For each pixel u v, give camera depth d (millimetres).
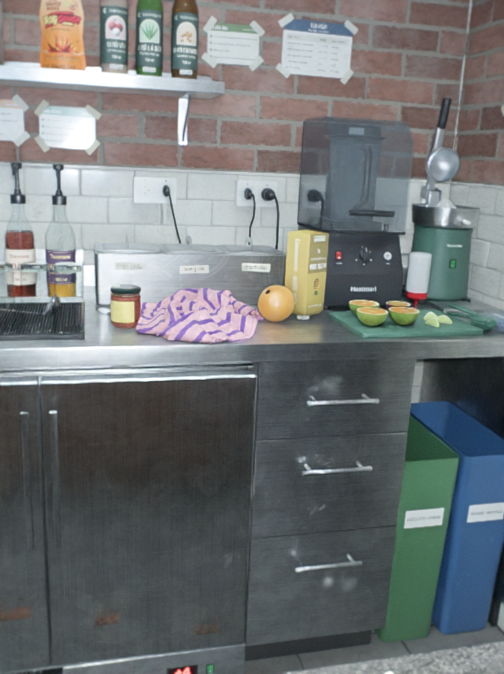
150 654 1566
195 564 1521
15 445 1348
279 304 1587
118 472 1416
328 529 1631
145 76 1678
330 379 1524
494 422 1916
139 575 1494
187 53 1747
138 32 1728
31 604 1451
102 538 1449
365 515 1646
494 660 512
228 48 1894
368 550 1677
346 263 1766
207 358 1414
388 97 2043
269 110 1970
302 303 1629
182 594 1534
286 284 1657
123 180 1924
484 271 1986
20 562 1418
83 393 1353
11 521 1389
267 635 1673
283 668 1748
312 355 1469
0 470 1355
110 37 1694
